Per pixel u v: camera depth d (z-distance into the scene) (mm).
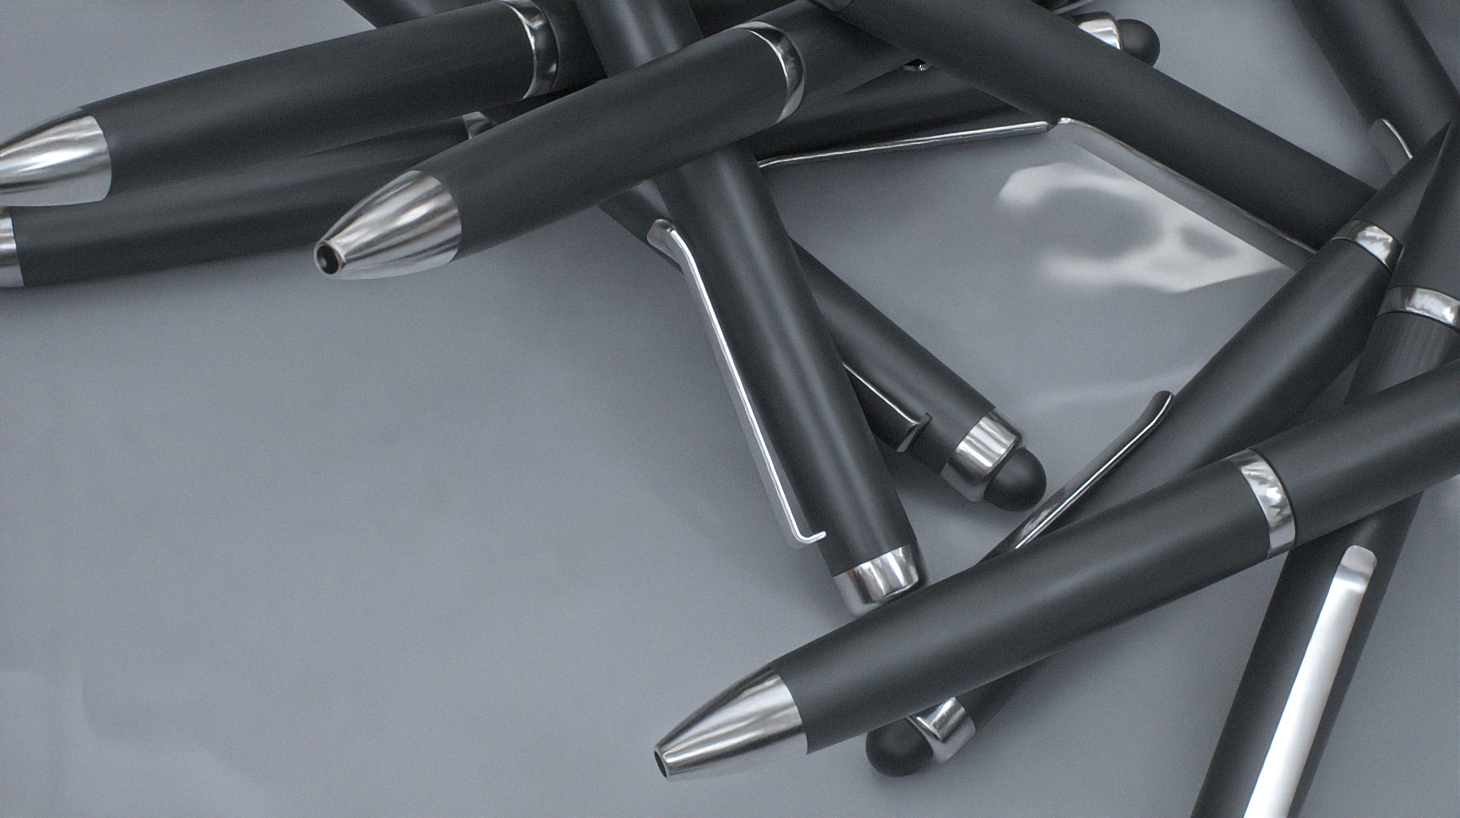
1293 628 388
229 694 402
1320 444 381
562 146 371
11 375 424
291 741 399
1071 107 409
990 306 429
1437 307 398
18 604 408
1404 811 395
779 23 400
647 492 416
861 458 401
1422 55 436
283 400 422
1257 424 405
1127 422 421
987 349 426
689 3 419
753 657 405
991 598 371
